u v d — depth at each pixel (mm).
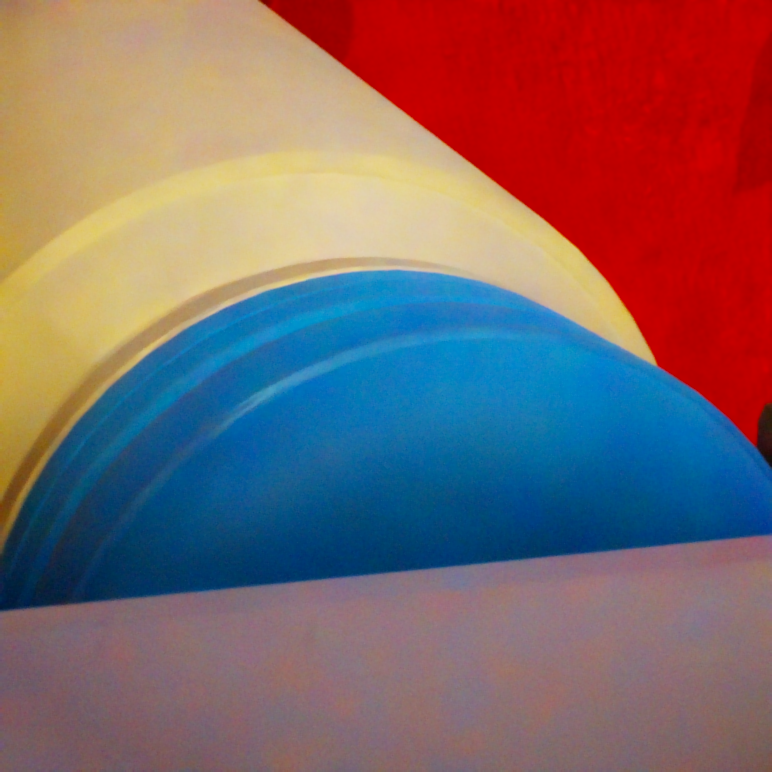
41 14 158
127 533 93
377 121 131
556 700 59
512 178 211
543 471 95
